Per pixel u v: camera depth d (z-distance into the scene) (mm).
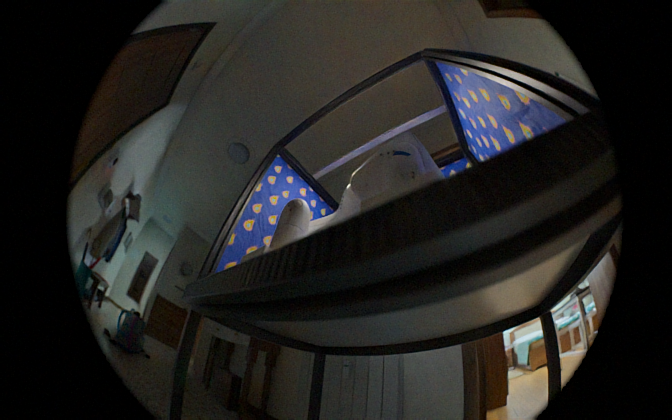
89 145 431
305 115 2077
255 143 2357
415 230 113
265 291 174
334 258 135
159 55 604
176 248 3350
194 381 1120
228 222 603
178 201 3302
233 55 1496
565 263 170
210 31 862
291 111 2042
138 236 3329
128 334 782
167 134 1829
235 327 472
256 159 2541
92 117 341
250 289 177
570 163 60
